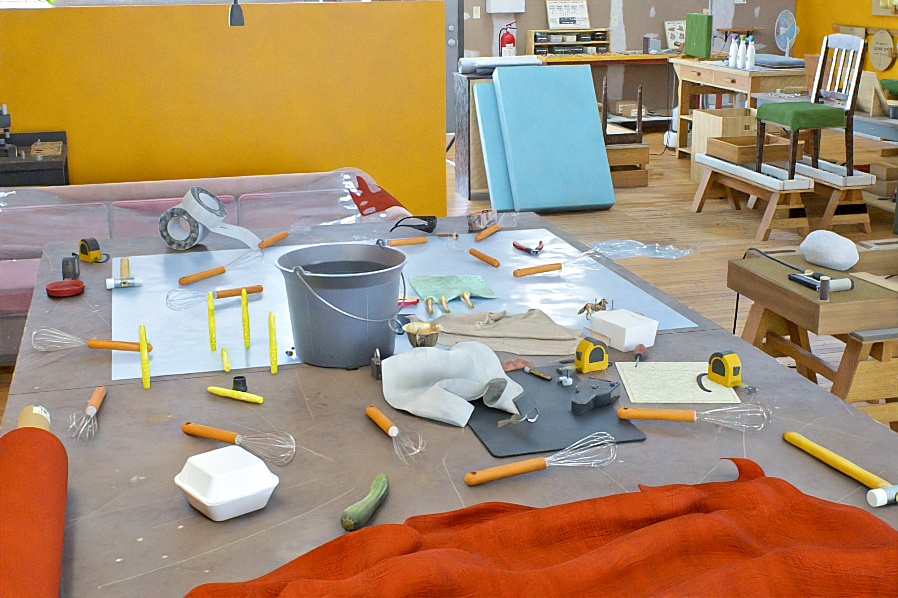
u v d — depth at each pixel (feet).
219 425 7.956
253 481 6.640
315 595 5.328
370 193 19.296
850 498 6.822
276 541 6.372
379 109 23.515
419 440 7.242
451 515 6.428
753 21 42.669
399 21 23.171
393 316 9.103
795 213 25.317
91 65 21.918
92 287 11.315
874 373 14.092
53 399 8.448
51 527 5.816
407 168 23.972
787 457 7.383
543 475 7.154
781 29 41.538
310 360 9.092
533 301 10.728
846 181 25.220
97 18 21.737
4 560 5.301
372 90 23.382
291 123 23.139
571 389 8.520
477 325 9.797
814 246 15.148
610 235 25.991
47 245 12.985
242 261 12.216
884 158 35.431
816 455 7.330
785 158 27.196
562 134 28.525
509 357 9.257
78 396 8.502
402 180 24.010
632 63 39.731
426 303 10.590
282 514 6.680
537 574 5.708
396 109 23.603
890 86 35.212
